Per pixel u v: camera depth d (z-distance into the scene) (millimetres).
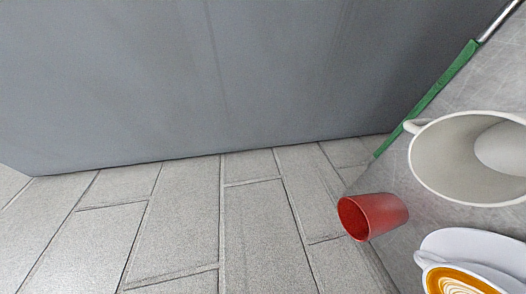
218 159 509
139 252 312
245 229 354
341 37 320
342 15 290
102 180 432
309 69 359
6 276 269
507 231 142
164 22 244
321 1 267
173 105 354
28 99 277
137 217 362
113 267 291
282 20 277
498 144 139
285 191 431
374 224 217
